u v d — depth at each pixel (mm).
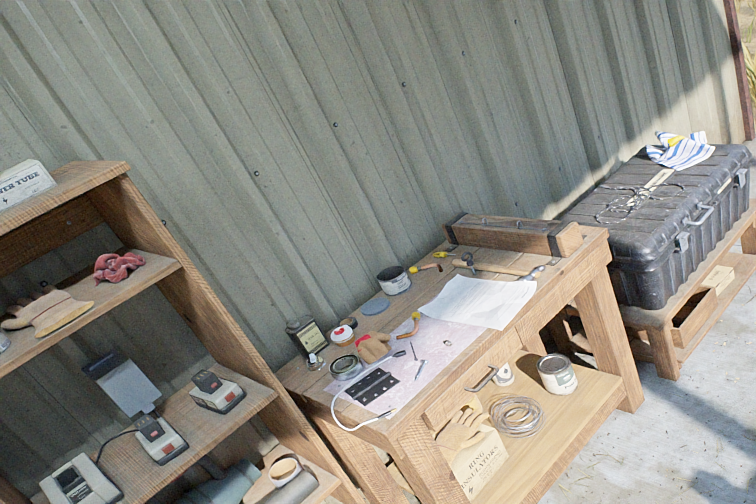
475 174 2310
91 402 1555
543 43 2439
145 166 1539
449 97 2163
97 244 1498
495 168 2339
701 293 2517
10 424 1436
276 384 1511
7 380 1423
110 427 1596
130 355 1594
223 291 1732
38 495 1456
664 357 2317
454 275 1980
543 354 2535
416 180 2130
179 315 1664
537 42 2416
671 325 2256
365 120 1949
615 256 2135
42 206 1107
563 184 2628
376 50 1896
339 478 1696
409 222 2142
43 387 1472
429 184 2146
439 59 2105
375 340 1697
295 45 1752
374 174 2002
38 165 1165
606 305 2046
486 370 1666
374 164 1999
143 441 1421
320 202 1888
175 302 1560
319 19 1786
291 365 1843
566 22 2458
